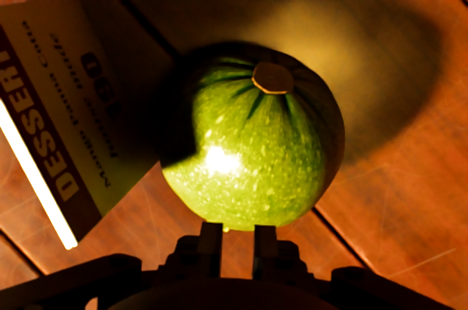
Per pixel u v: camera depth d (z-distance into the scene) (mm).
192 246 271
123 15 477
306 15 481
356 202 496
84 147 399
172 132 416
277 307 143
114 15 477
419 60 486
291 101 407
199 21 479
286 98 408
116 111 456
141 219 493
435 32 484
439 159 495
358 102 488
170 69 482
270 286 152
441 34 485
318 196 426
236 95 405
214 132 400
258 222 421
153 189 491
